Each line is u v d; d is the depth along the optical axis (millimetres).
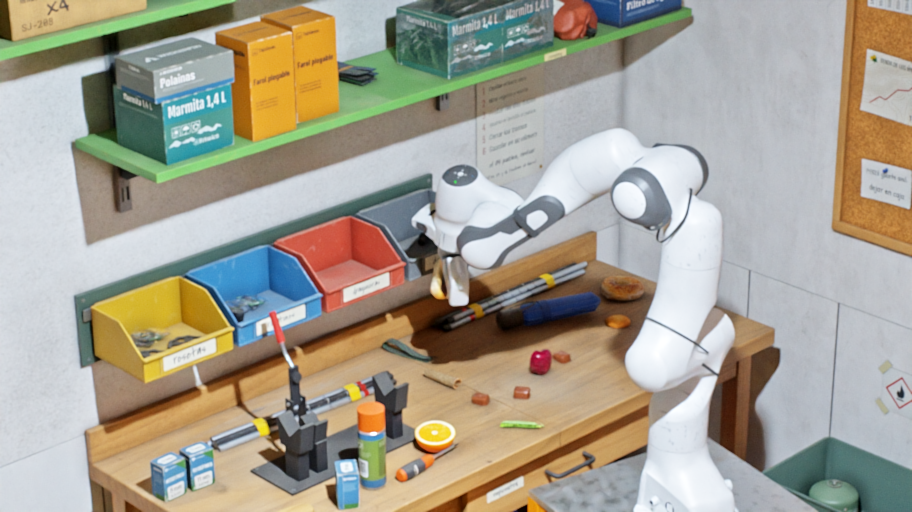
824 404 4639
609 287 4681
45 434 3939
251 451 4054
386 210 4363
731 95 4578
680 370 3737
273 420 4124
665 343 3722
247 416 4190
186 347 3864
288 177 4178
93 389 3988
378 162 4341
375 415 3845
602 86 4768
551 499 3970
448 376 4296
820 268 4532
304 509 3776
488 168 4577
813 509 3924
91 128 3805
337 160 4258
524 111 4604
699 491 3834
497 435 4103
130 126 3685
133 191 3915
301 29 3767
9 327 3808
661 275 3733
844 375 4570
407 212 4409
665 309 3731
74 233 3848
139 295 3967
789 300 4627
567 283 4777
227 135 3709
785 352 4681
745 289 4717
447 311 4595
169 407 4109
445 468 3983
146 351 3928
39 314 3847
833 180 4433
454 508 4032
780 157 4525
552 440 4110
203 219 4055
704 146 4682
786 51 4426
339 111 3888
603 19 4377
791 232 4564
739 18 4496
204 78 3634
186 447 3914
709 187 4708
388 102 3933
